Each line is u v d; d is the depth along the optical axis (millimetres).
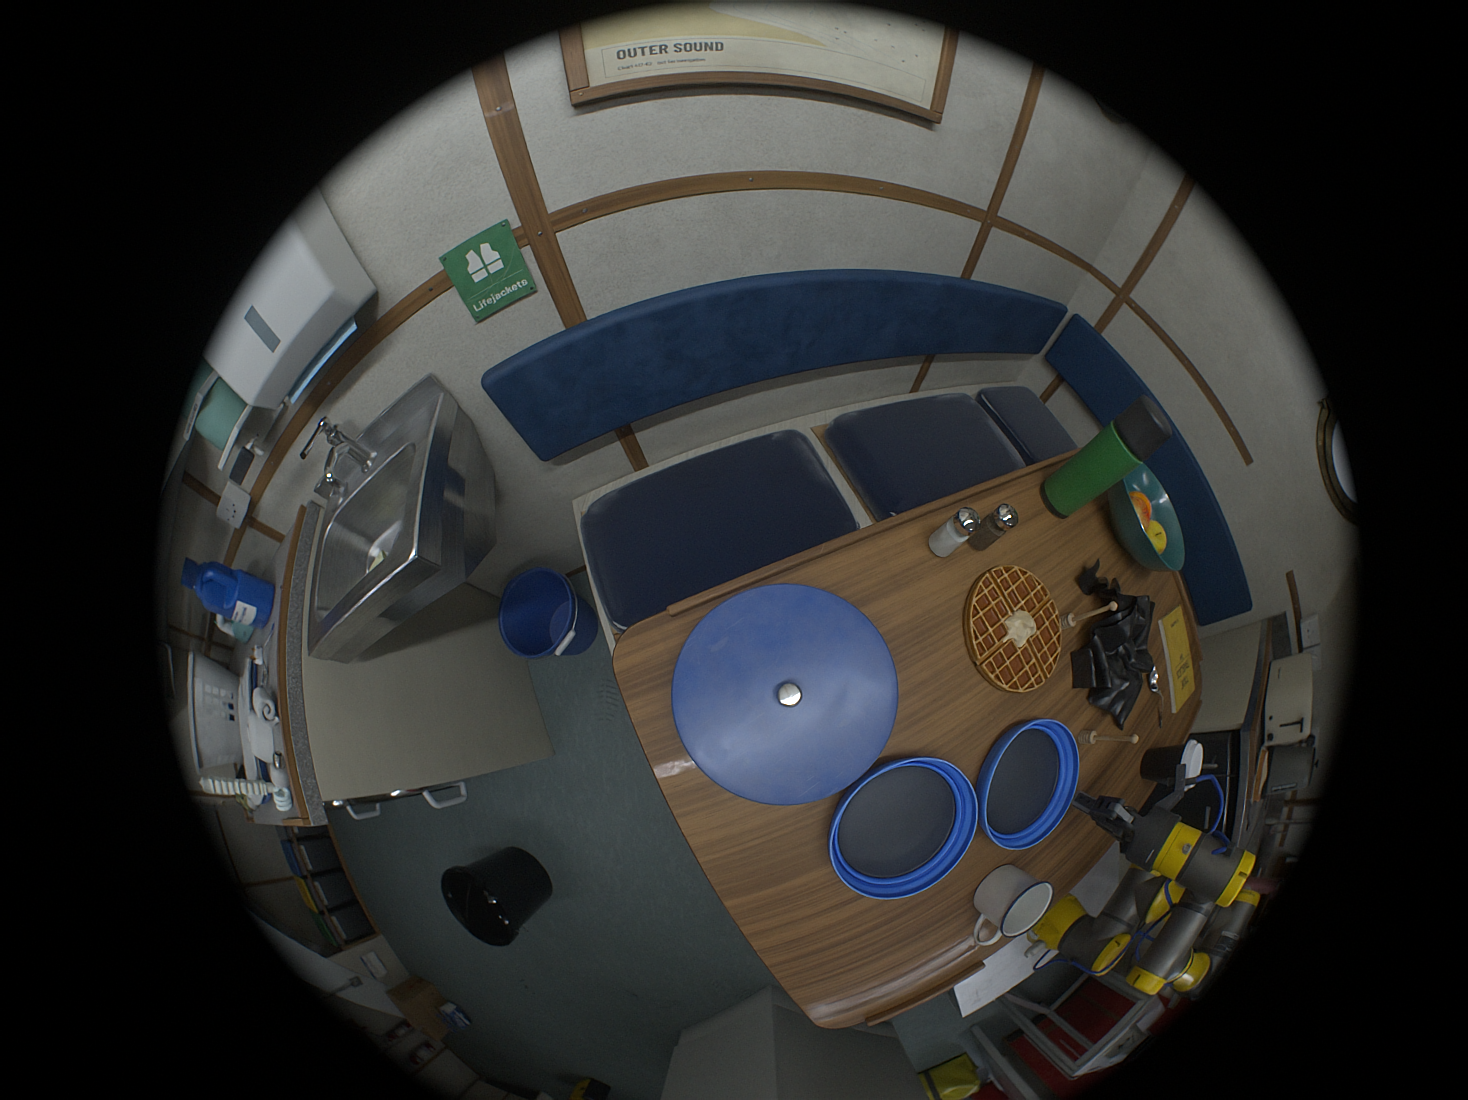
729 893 296
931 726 353
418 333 245
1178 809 310
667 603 672
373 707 375
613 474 816
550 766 983
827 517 726
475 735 665
